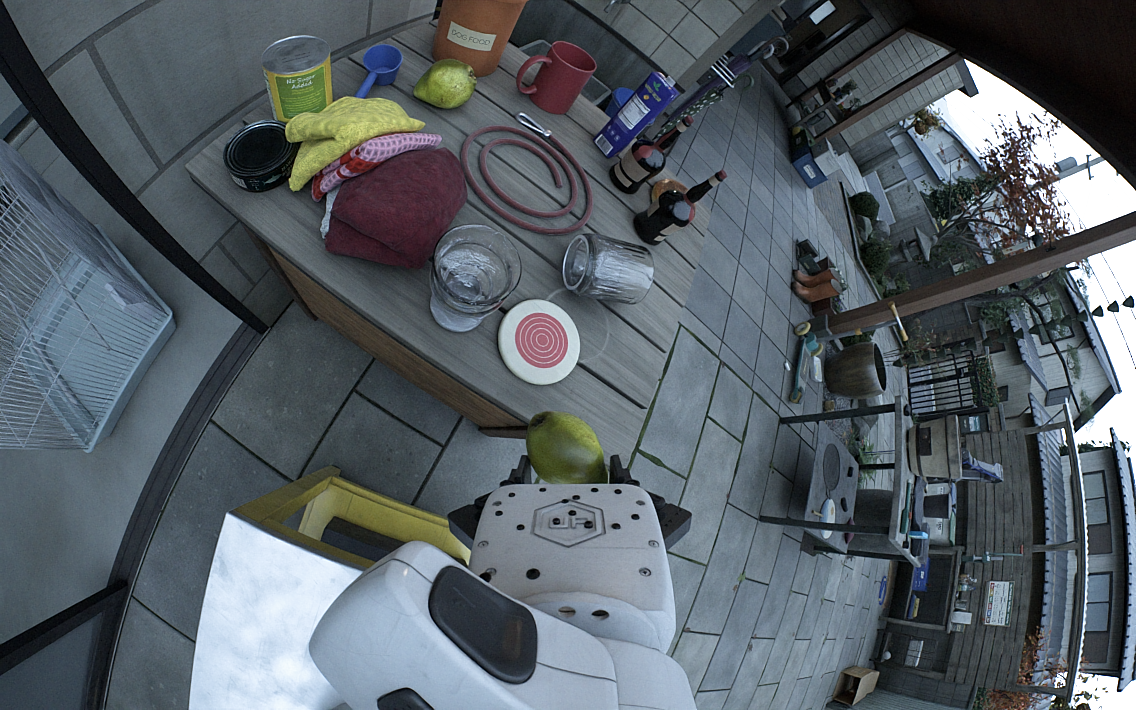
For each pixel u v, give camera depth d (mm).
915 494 1061
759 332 1779
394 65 345
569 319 405
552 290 415
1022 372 5581
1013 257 964
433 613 57
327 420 731
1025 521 1608
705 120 2201
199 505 496
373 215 258
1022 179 1842
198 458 524
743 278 1823
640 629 102
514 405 358
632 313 472
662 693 65
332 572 259
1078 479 1128
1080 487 1081
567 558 132
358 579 64
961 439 2744
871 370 1813
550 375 376
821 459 1456
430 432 862
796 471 1710
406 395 853
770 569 1432
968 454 984
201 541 473
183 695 273
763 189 2379
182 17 113
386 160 284
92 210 376
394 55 332
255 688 166
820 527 1168
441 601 60
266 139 241
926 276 4352
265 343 681
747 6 895
